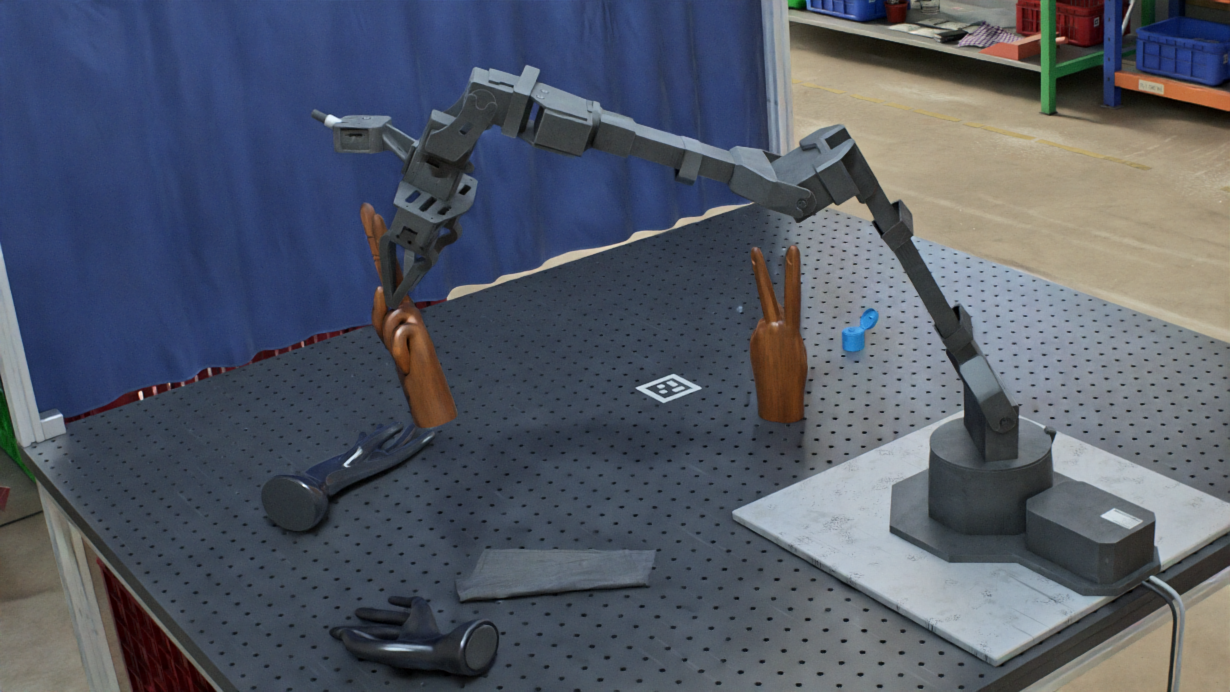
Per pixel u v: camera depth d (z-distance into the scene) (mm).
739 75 2636
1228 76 5864
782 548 1728
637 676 1539
